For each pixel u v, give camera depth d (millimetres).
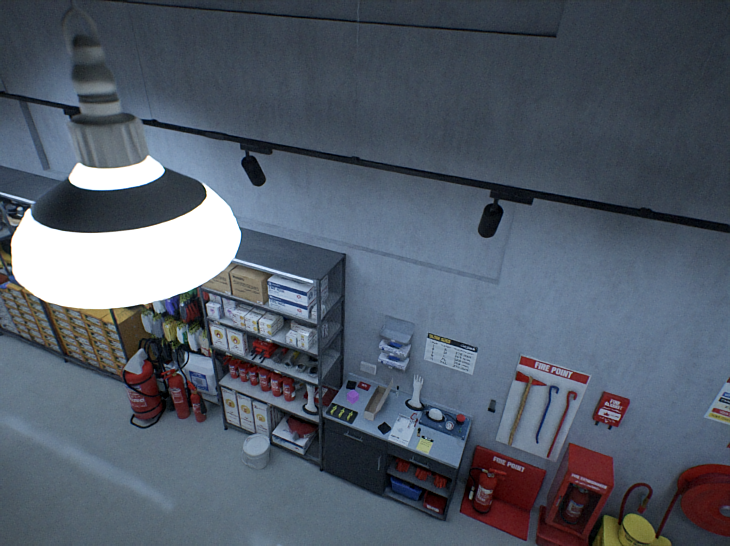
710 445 3194
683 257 2685
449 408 4014
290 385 4194
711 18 2152
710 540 3582
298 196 3670
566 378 3377
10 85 4295
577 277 2994
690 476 3303
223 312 4031
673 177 2512
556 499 3662
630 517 3558
